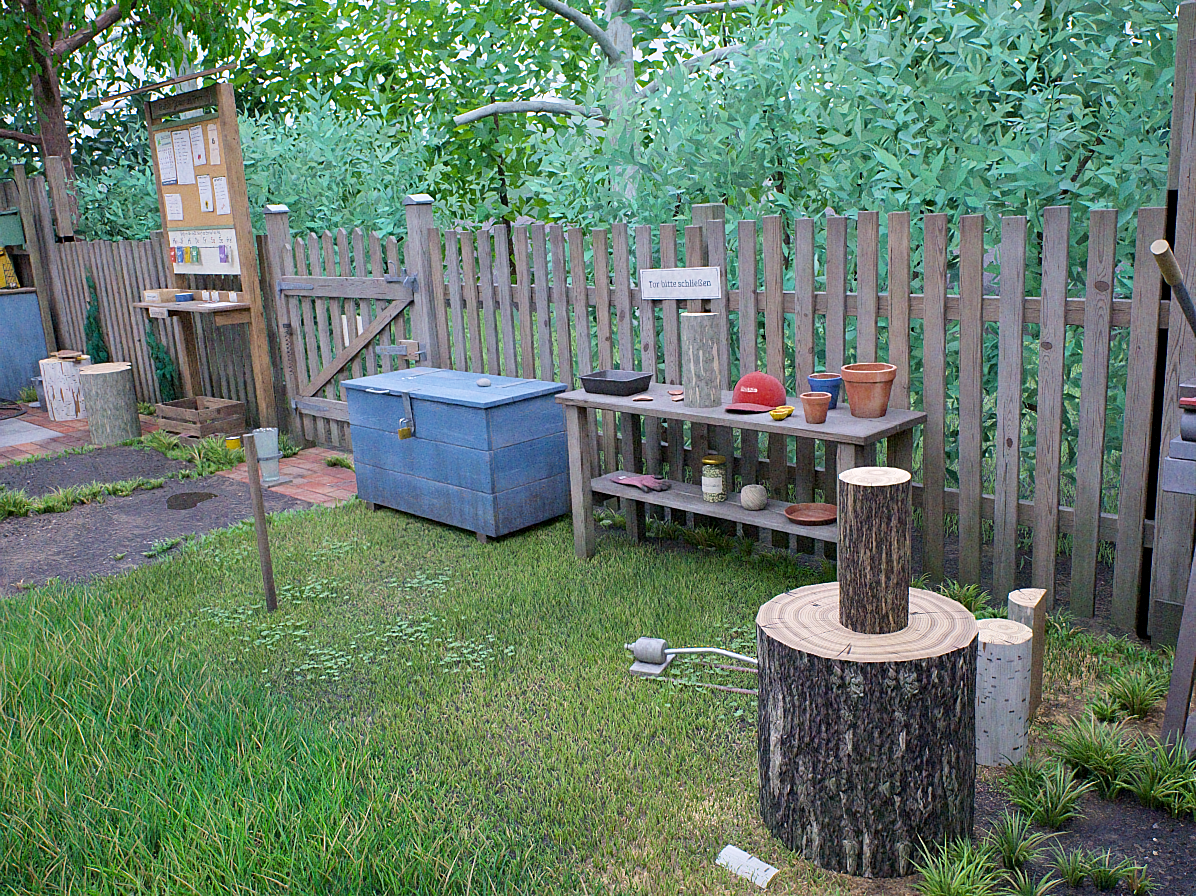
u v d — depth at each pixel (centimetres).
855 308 336.0
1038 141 359.2
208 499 506.1
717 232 365.3
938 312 313.8
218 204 583.2
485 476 402.6
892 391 330.4
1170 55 296.0
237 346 637.3
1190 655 229.8
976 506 318.2
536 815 230.0
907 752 197.0
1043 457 300.7
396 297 503.3
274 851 200.4
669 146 507.3
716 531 402.8
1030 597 255.3
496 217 1303.7
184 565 405.9
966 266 305.3
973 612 316.8
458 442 410.3
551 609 340.0
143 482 538.5
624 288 402.0
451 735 263.8
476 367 476.7
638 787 238.5
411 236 484.8
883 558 200.3
